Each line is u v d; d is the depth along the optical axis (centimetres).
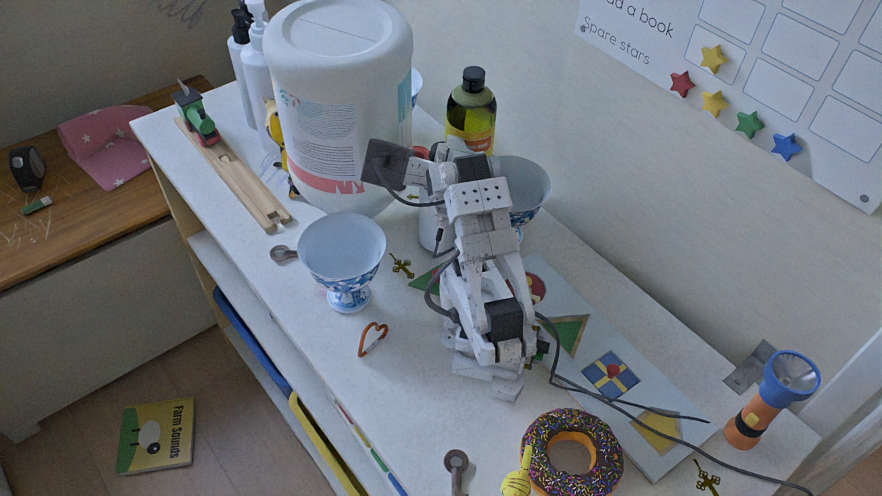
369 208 78.0
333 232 77.8
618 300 82.0
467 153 66.4
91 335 126.8
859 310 63.3
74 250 111.1
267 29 67.1
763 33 57.4
